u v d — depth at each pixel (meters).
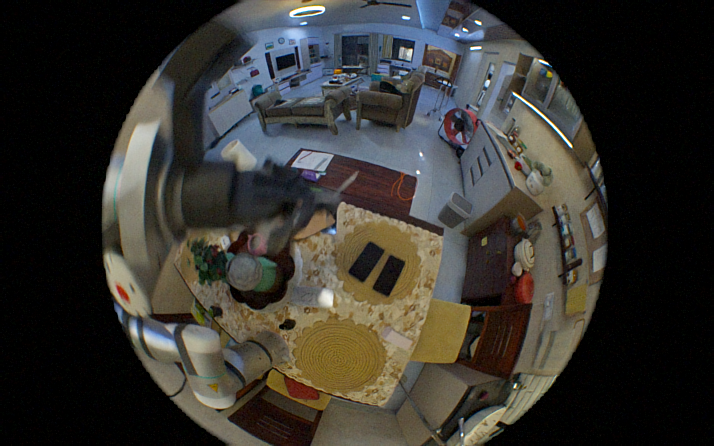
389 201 1.090
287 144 2.111
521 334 0.294
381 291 0.537
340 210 0.702
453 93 3.672
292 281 0.565
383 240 0.633
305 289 0.520
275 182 0.144
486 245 1.028
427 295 0.537
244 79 2.023
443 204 1.624
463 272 1.285
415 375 0.875
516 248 0.709
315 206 0.169
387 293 0.534
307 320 0.502
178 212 0.069
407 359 0.429
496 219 1.036
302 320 0.501
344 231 0.659
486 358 0.411
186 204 0.069
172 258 0.547
